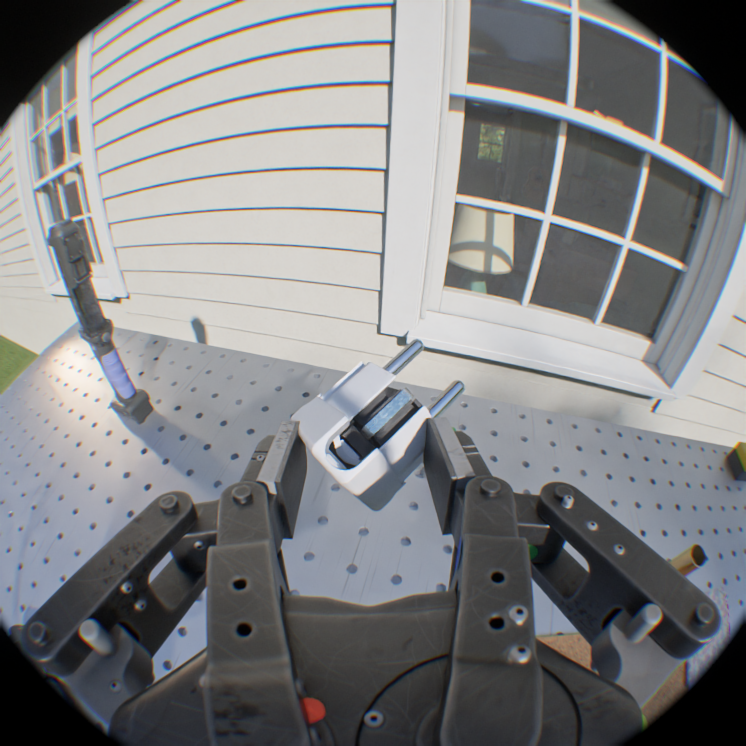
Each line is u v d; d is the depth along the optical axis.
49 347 0.634
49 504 0.322
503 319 0.880
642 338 0.772
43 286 1.221
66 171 0.843
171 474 0.406
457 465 0.086
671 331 0.710
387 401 0.114
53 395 0.499
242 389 0.545
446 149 0.635
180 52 0.464
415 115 0.515
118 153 0.686
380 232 0.728
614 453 0.451
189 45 0.445
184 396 0.525
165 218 0.830
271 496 0.080
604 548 0.051
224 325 1.046
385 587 0.316
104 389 0.526
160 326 1.152
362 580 0.322
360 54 0.458
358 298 0.861
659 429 0.827
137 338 0.660
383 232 0.726
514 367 0.873
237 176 0.706
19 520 0.281
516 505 0.074
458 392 0.133
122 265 0.991
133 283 1.039
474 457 0.096
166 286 1.005
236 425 0.484
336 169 0.654
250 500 0.071
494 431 0.495
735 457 0.381
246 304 0.963
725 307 0.500
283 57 0.481
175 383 0.556
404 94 0.489
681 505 0.356
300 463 0.108
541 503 0.069
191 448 0.444
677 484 0.388
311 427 0.100
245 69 0.505
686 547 0.298
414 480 0.426
